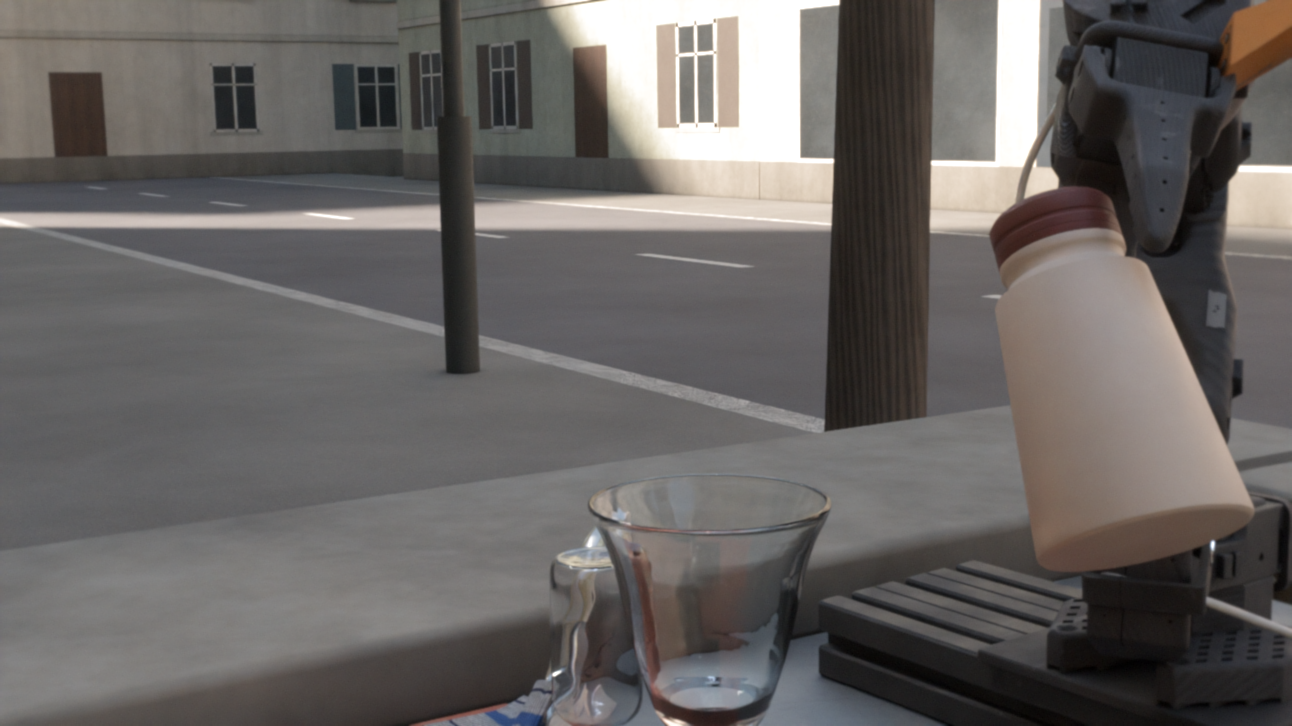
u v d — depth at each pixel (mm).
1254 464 1108
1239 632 692
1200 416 453
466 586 849
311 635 772
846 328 3667
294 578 870
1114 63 513
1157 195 468
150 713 708
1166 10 540
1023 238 484
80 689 705
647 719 775
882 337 3634
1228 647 678
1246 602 694
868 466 1121
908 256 3620
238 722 730
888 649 787
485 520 988
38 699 694
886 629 787
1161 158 475
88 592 851
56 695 698
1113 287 466
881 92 3557
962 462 1129
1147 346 458
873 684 798
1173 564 634
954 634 768
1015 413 477
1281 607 933
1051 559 463
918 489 1050
